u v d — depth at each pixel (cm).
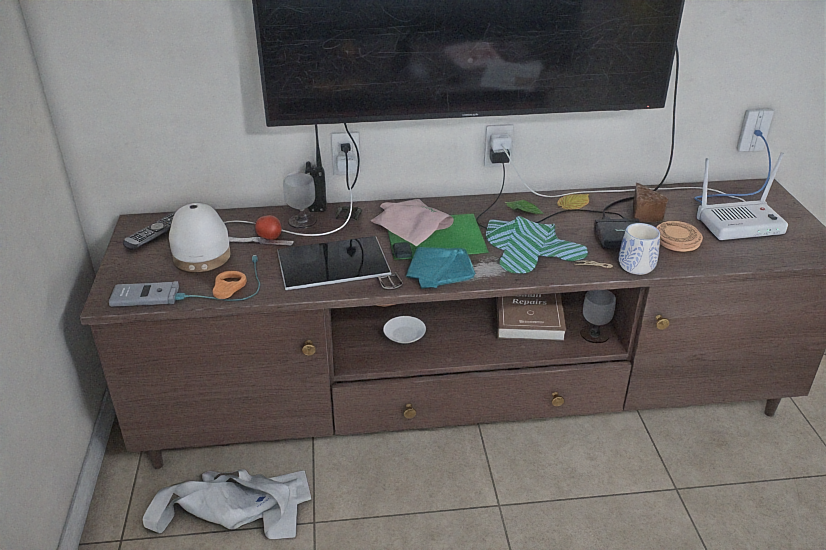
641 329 189.6
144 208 205.1
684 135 210.7
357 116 185.2
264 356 181.4
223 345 178.3
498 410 199.7
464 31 176.6
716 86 203.7
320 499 196.8
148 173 199.7
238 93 190.6
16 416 157.6
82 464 194.5
